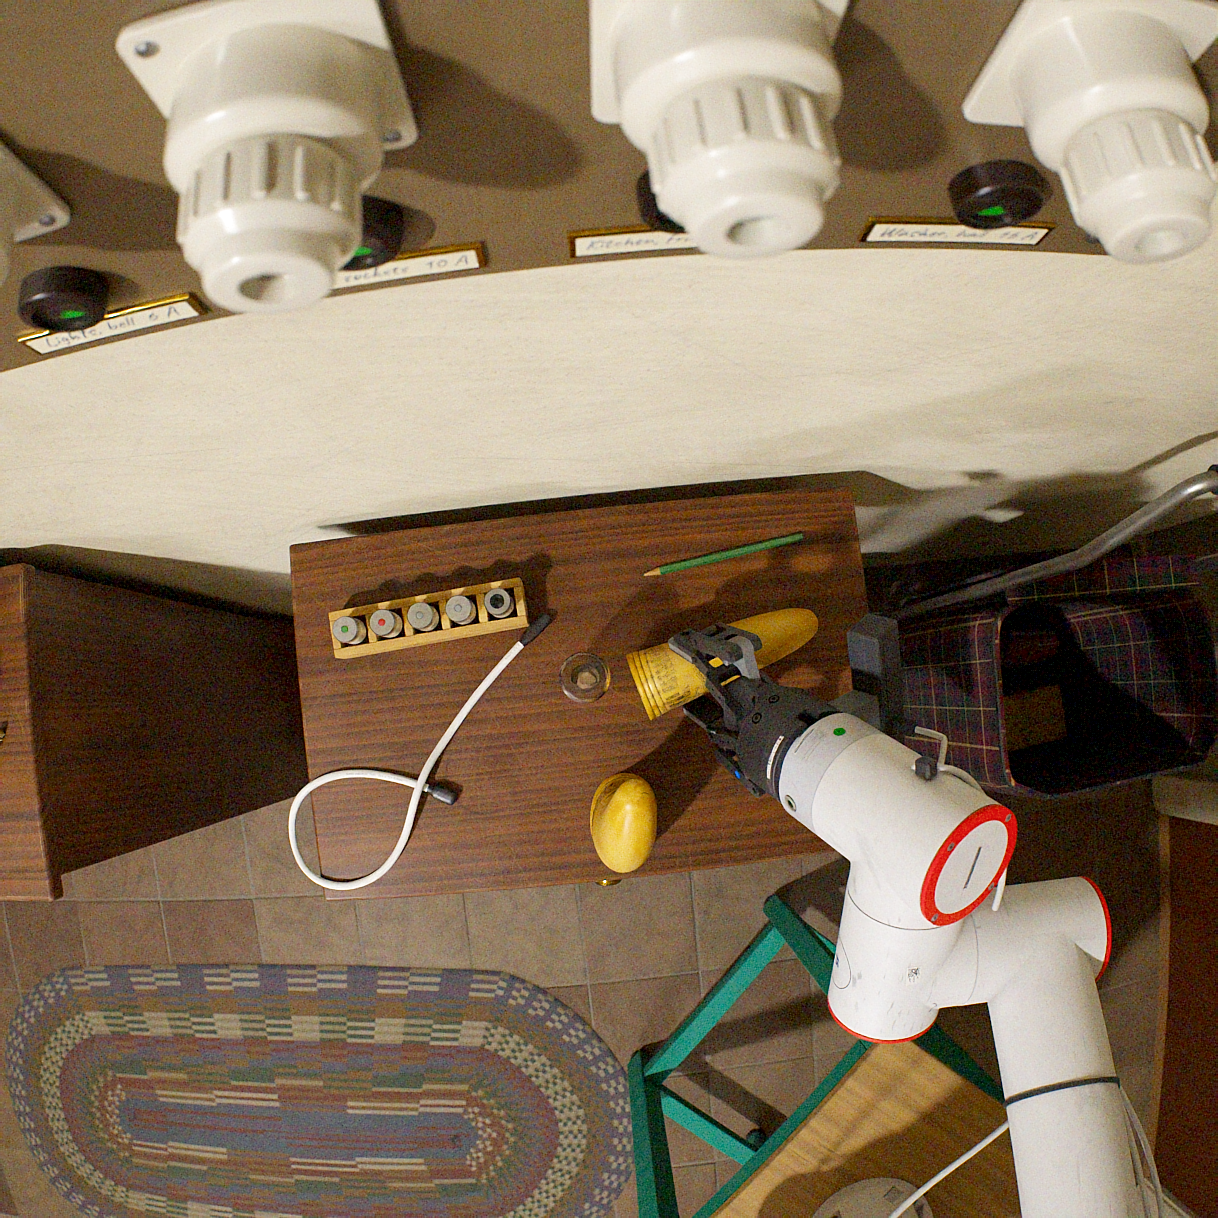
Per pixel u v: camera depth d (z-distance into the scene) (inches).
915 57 7.82
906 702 50.08
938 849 17.91
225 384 17.39
